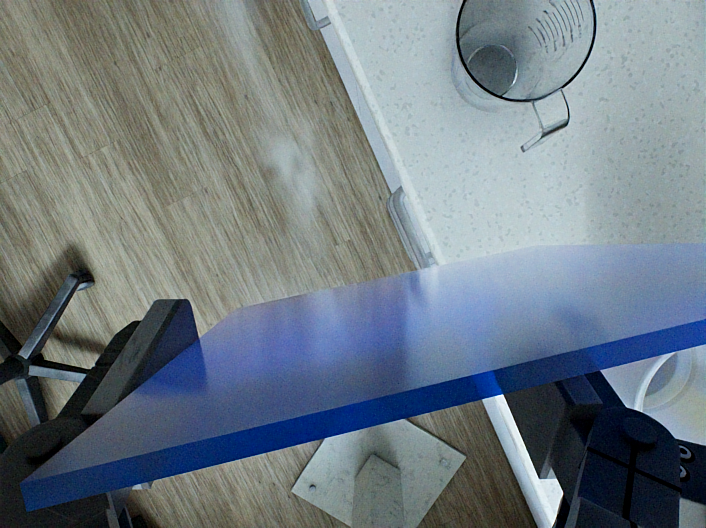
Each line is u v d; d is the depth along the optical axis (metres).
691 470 0.069
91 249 1.240
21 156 1.212
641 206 0.294
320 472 1.288
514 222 0.299
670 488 0.061
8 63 1.180
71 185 1.218
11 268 1.257
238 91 1.165
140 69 1.168
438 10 0.282
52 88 1.184
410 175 0.297
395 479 1.216
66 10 1.156
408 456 1.270
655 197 0.293
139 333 0.091
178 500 1.335
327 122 1.167
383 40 0.286
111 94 1.180
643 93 0.284
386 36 0.286
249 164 1.190
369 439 1.268
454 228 0.301
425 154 0.295
